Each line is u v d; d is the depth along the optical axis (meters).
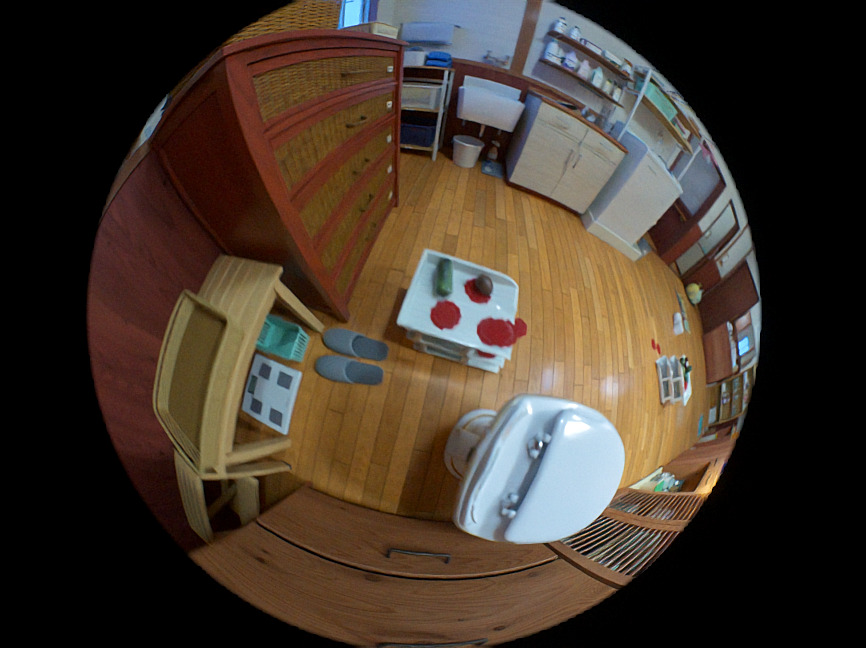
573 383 0.841
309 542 0.228
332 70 0.206
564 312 0.994
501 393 0.808
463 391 0.802
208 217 0.332
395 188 1.037
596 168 0.906
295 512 0.328
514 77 0.767
